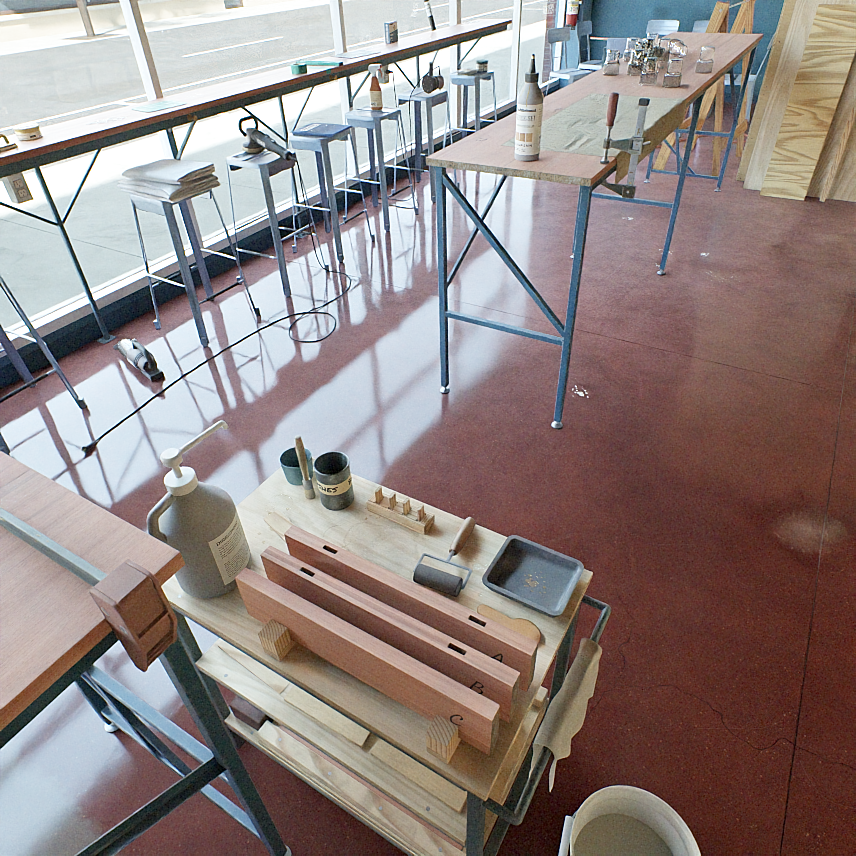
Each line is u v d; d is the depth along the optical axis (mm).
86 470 2575
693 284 3674
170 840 1490
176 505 1087
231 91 3400
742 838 1443
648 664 1794
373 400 2882
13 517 825
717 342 3155
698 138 6169
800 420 2637
